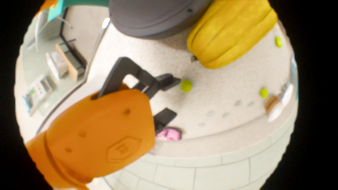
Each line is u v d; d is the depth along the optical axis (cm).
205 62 8.4
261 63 8.8
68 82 106.8
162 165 31.7
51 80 78.6
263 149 8.3
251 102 14.5
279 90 7.9
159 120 13.9
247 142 14.8
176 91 19.3
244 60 10.5
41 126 42.5
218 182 12.6
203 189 13.6
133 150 7.6
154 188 22.8
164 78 10.4
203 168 20.4
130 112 5.9
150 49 14.8
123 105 5.5
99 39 19.8
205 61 8.2
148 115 7.3
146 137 8.2
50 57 62.8
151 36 8.1
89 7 68.5
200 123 24.6
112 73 6.1
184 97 19.8
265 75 9.4
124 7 7.6
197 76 15.7
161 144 41.3
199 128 26.6
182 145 33.1
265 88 10.2
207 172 18.2
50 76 77.5
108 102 5.3
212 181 14.3
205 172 18.7
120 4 7.6
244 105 15.9
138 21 7.8
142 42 14.3
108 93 6.3
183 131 30.1
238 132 19.9
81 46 117.3
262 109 14.1
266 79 9.7
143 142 8.2
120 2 7.5
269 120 9.5
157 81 8.9
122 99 5.6
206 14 5.9
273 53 5.7
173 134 25.8
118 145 5.9
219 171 15.7
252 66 10.2
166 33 7.7
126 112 5.9
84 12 73.6
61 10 7.0
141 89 10.5
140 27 8.0
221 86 15.3
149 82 8.8
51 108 69.2
